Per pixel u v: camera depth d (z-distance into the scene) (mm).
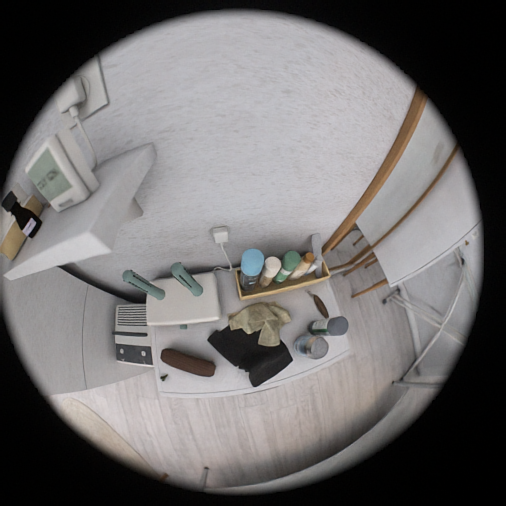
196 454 305
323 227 415
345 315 890
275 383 312
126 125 104
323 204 319
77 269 334
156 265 428
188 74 75
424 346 453
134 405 482
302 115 136
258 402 599
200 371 301
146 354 373
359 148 177
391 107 77
